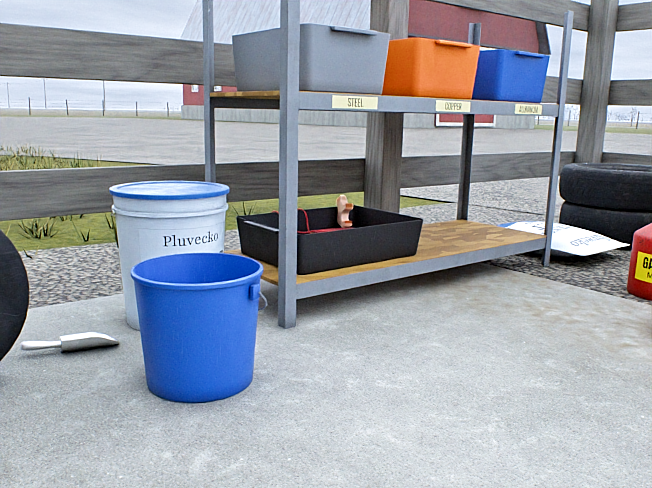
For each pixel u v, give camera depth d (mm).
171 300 1135
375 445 1058
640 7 3197
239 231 1916
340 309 1791
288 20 1455
